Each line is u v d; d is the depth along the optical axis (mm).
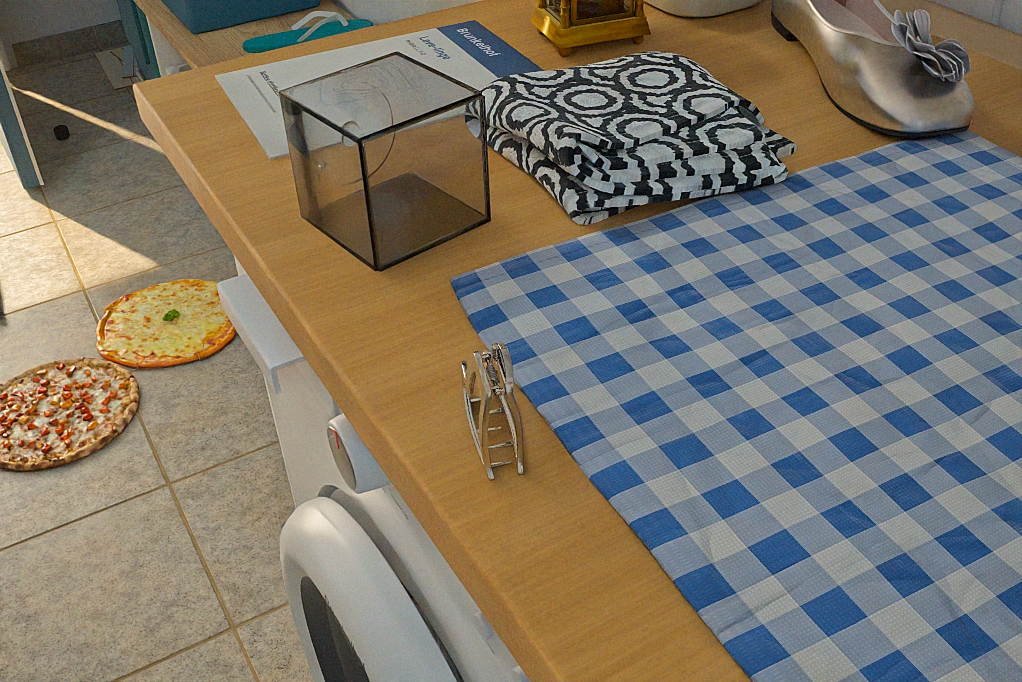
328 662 926
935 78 613
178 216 2348
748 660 329
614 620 348
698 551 366
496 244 541
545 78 632
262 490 1644
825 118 648
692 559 363
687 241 527
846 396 429
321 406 717
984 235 528
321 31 1960
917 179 571
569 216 561
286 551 794
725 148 568
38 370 1892
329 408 676
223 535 1570
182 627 1434
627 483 394
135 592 1486
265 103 688
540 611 352
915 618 340
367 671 641
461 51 749
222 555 1538
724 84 693
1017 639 332
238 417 1787
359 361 466
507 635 367
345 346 475
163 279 2142
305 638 922
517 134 580
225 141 648
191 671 1376
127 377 1868
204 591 1484
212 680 1363
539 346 463
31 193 2463
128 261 2202
